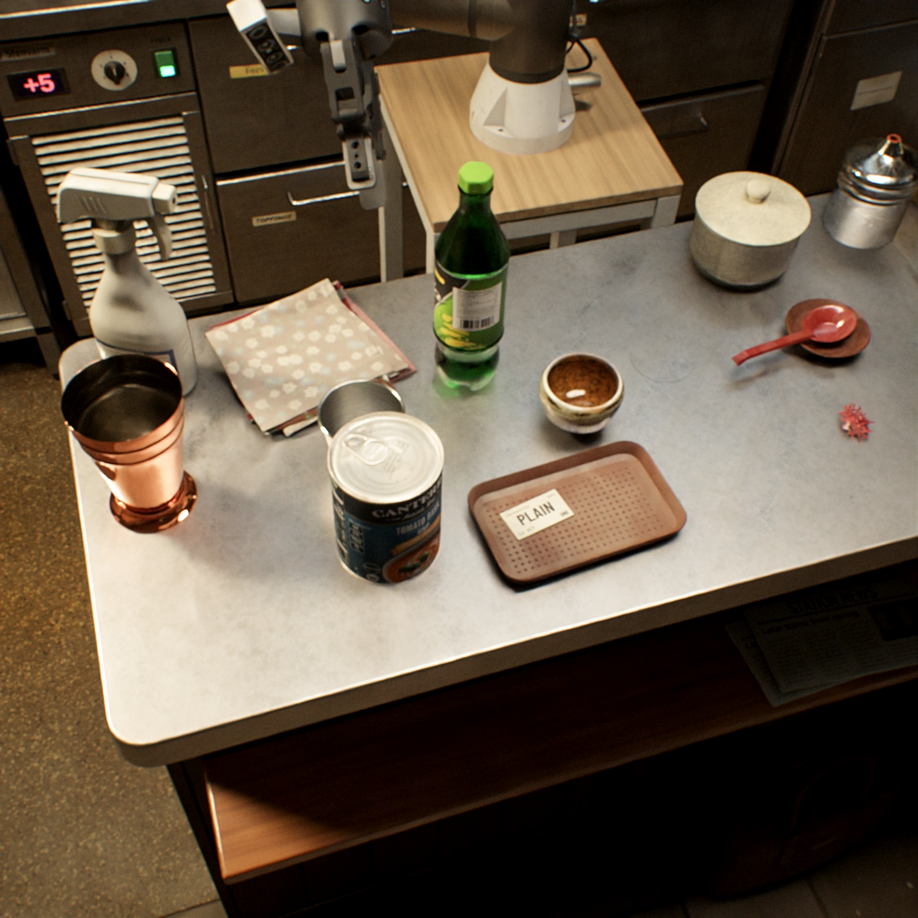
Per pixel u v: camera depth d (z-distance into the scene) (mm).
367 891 1596
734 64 2224
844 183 1136
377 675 849
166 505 920
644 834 1756
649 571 913
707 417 1019
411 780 1132
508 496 955
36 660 1919
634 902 1692
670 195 1314
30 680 1896
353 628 874
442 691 1202
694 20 2116
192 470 967
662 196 1311
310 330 1059
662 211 1329
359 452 841
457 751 1152
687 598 901
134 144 1967
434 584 901
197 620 875
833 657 1219
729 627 1245
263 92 1950
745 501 961
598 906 1687
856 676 1208
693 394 1037
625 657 1225
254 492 954
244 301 2334
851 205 1140
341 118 858
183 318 969
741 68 2237
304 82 1960
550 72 1277
